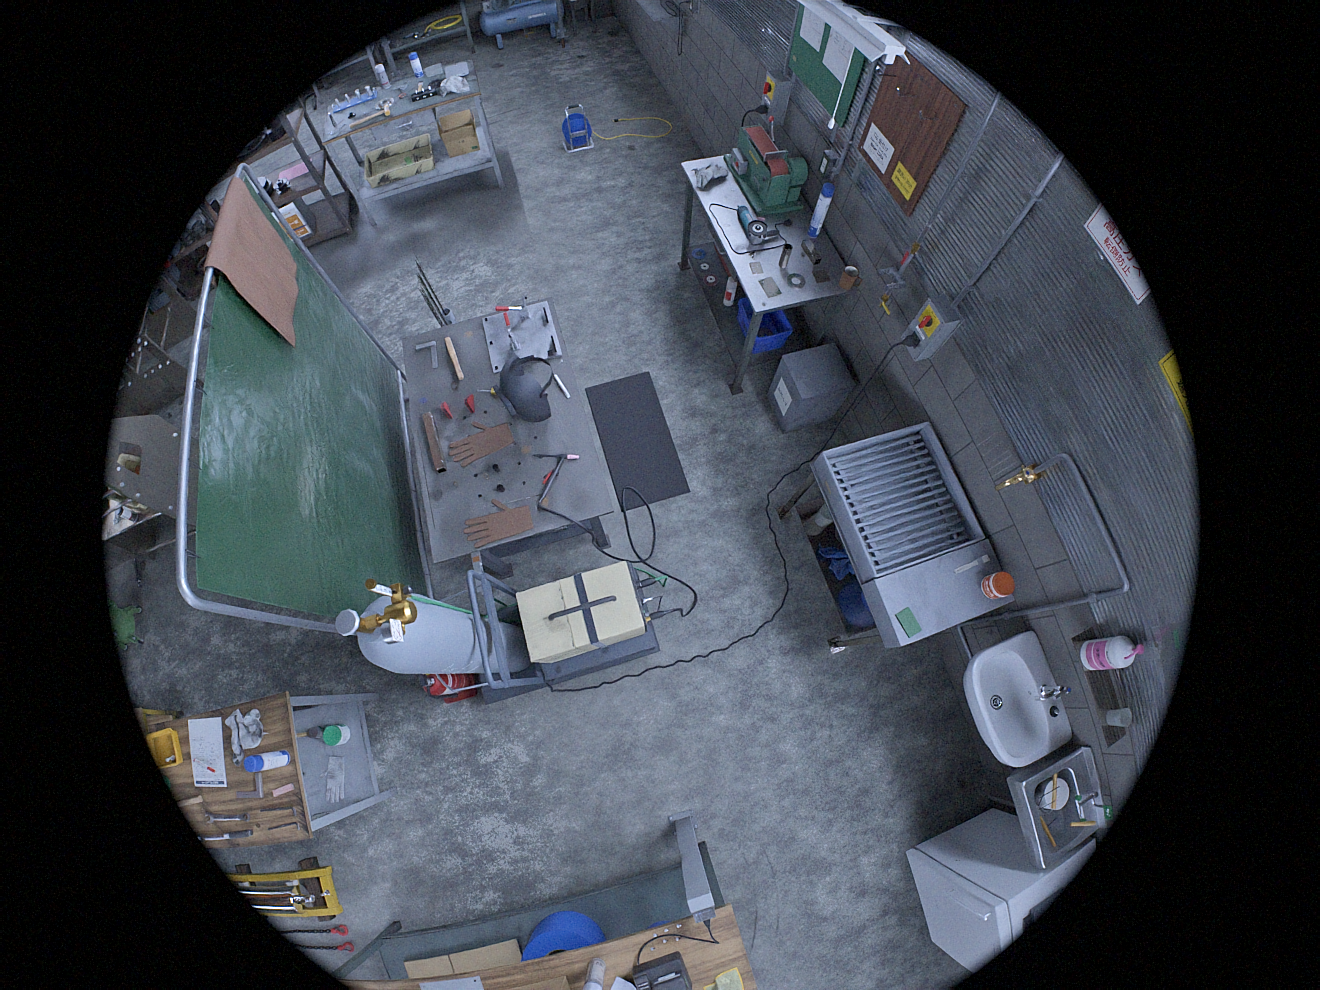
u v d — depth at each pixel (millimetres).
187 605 2812
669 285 3518
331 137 2951
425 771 2556
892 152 1918
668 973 1547
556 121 4133
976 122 1452
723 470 3082
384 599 1318
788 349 3114
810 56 2143
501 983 1578
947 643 2649
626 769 2569
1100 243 1189
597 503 2140
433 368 2351
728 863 2425
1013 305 1635
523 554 2921
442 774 2553
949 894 1898
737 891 2381
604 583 1998
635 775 2560
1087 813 1674
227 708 1864
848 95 2023
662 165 3924
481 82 4387
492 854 2433
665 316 3434
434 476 2179
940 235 1864
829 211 2560
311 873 2271
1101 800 1645
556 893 2378
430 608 1393
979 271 1711
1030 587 1937
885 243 2215
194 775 1766
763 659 2739
